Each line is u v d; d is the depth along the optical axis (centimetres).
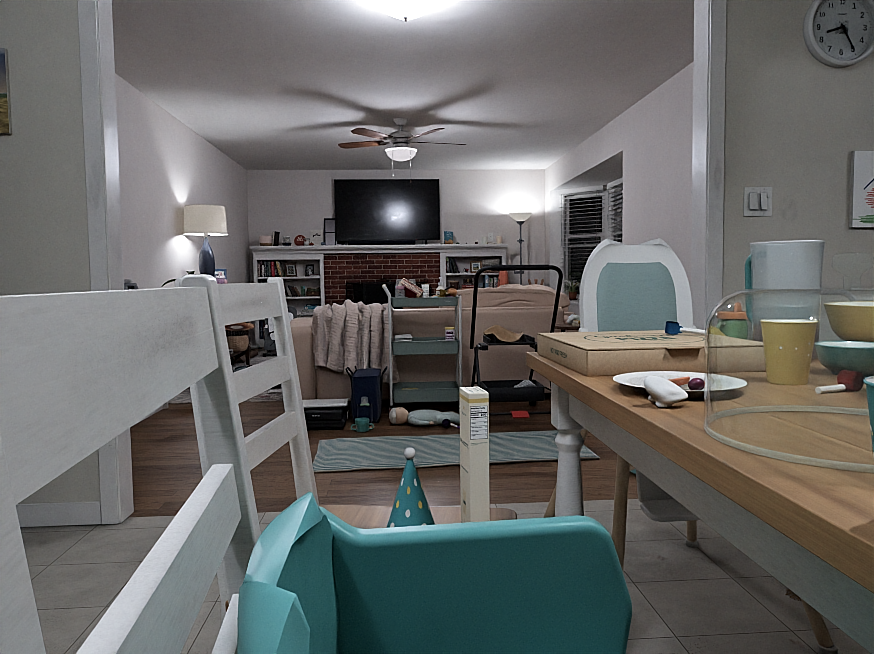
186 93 549.1
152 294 38.8
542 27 413.8
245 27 407.6
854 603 51.9
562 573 57.0
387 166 918.5
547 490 287.5
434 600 55.6
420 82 526.6
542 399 412.6
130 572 211.6
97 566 216.4
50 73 243.1
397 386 469.2
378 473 315.8
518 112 626.6
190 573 38.8
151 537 240.3
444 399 441.5
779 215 265.8
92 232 246.6
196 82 519.1
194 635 173.5
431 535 55.4
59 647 168.6
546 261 960.6
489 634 56.4
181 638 35.6
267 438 116.6
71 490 253.1
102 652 27.1
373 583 54.7
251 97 563.6
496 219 960.4
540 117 647.3
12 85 242.4
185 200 655.2
